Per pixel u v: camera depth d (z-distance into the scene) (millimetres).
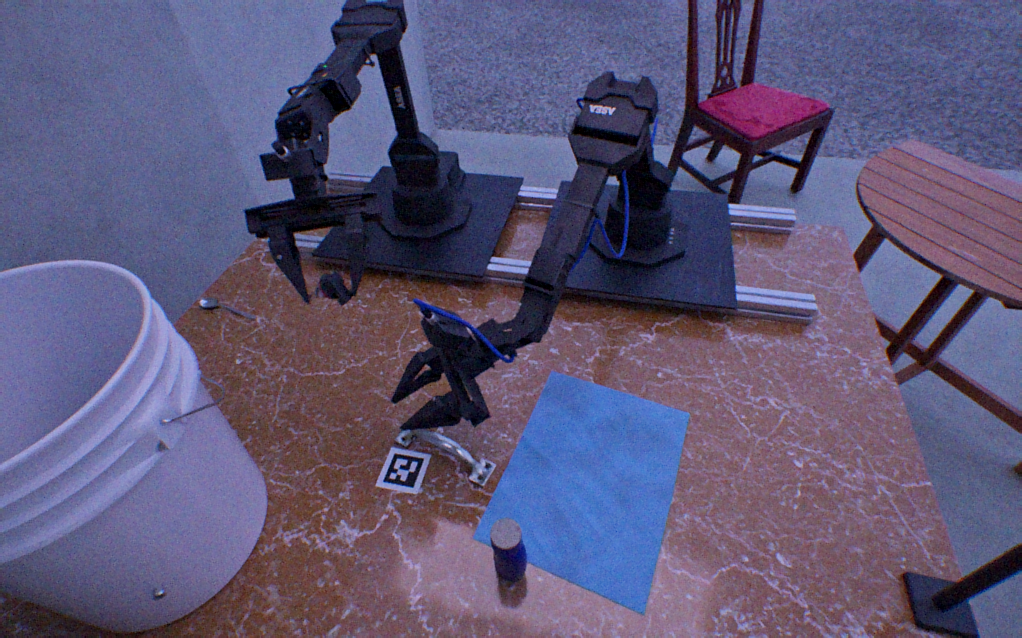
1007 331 1963
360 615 645
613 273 1001
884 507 702
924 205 1317
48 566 484
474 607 644
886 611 615
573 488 745
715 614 623
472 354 652
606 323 973
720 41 2386
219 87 1702
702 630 612
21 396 637
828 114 2378
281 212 615
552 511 723
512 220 1226
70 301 608
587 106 714
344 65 650
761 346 912
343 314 1031
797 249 1092
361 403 874
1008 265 1144
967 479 1568
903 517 691
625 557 674
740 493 727
